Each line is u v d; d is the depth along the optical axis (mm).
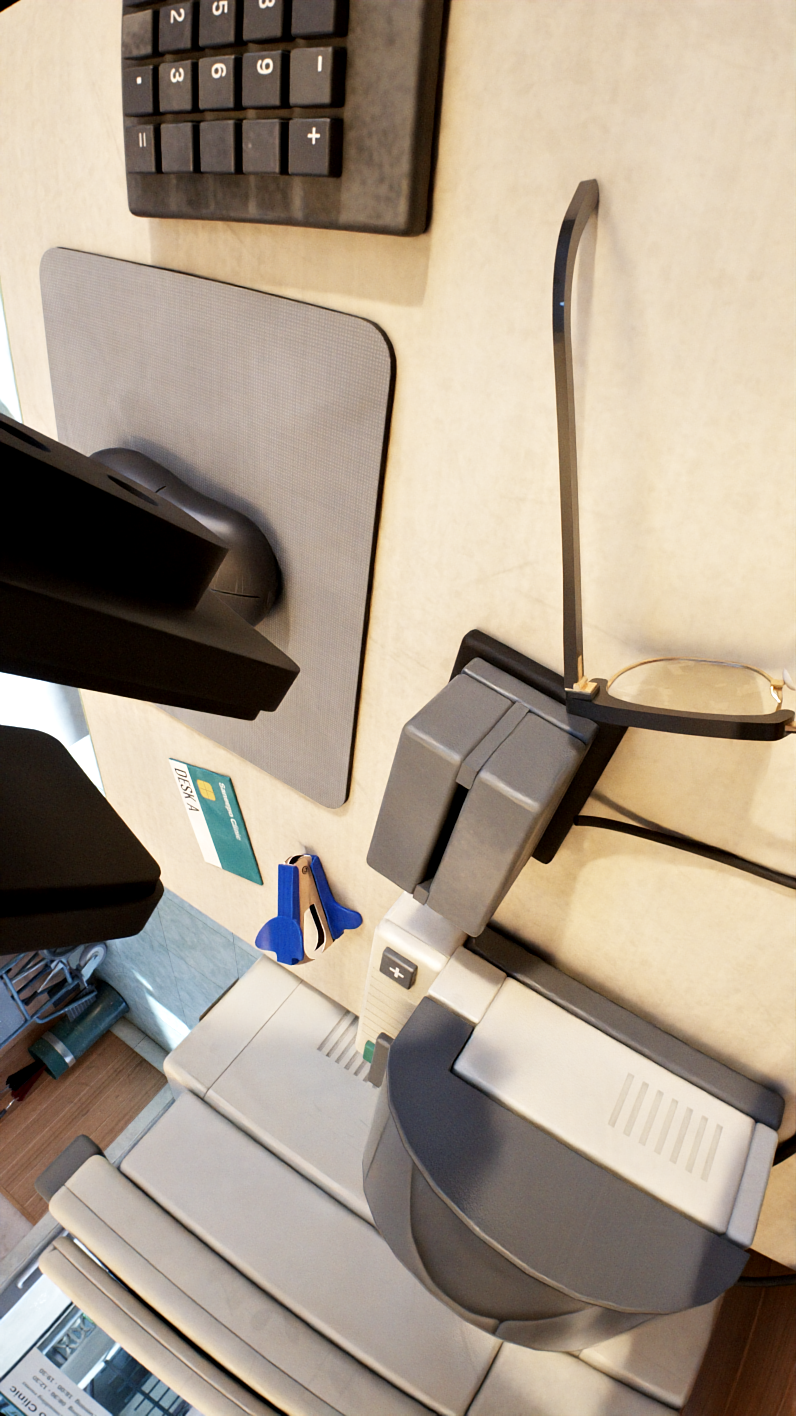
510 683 247
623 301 183
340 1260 412
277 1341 372
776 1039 285
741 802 240
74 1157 446
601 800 272
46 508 51
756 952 269
